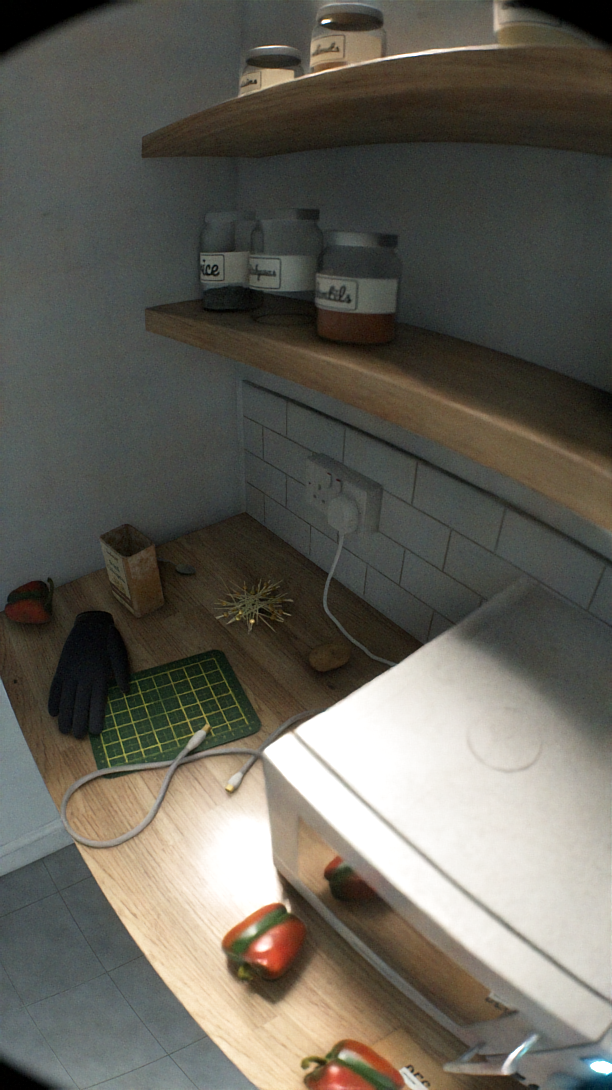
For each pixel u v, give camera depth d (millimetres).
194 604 928
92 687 734
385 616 919
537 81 210
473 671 460
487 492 667
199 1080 784
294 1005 406
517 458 369
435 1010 361
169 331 717
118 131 608
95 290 757
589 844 313
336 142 555
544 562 626
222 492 1160
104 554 869
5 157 520
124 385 887
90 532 987
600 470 318
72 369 806
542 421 380
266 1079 326
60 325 750
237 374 1027
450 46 388
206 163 739
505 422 370
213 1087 770
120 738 687
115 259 748
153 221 750
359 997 415
